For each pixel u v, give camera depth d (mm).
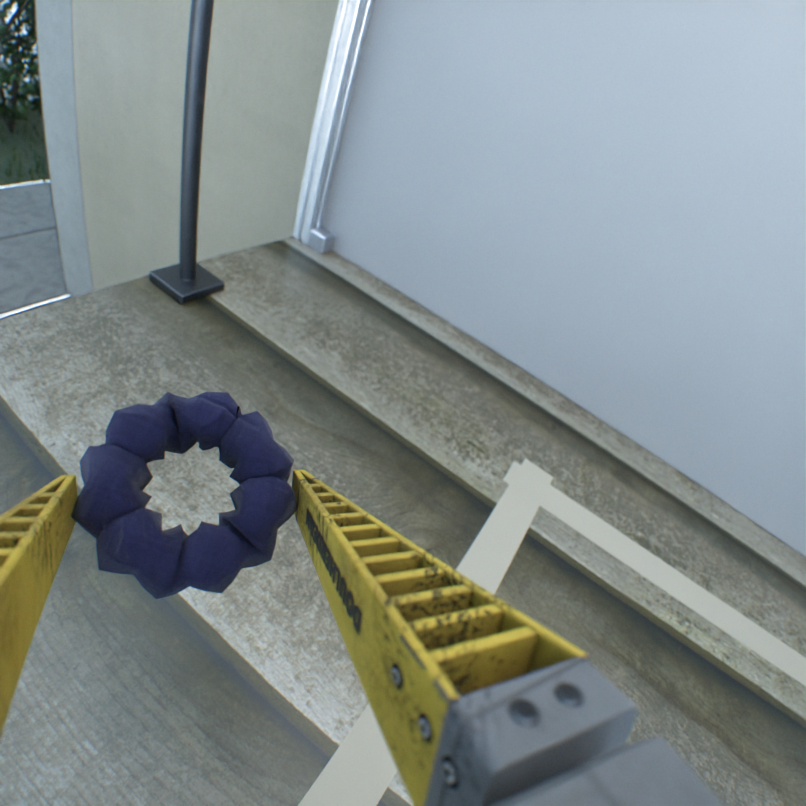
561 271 517
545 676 70
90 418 341
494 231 538
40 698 208
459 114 497
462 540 371
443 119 508
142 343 418
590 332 530
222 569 126
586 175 457
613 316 508
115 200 1055
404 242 610
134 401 367
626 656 335
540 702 64
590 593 370
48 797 180
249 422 151
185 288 481
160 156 895
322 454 391
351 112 564
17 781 179
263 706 242
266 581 296
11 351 360
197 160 410
